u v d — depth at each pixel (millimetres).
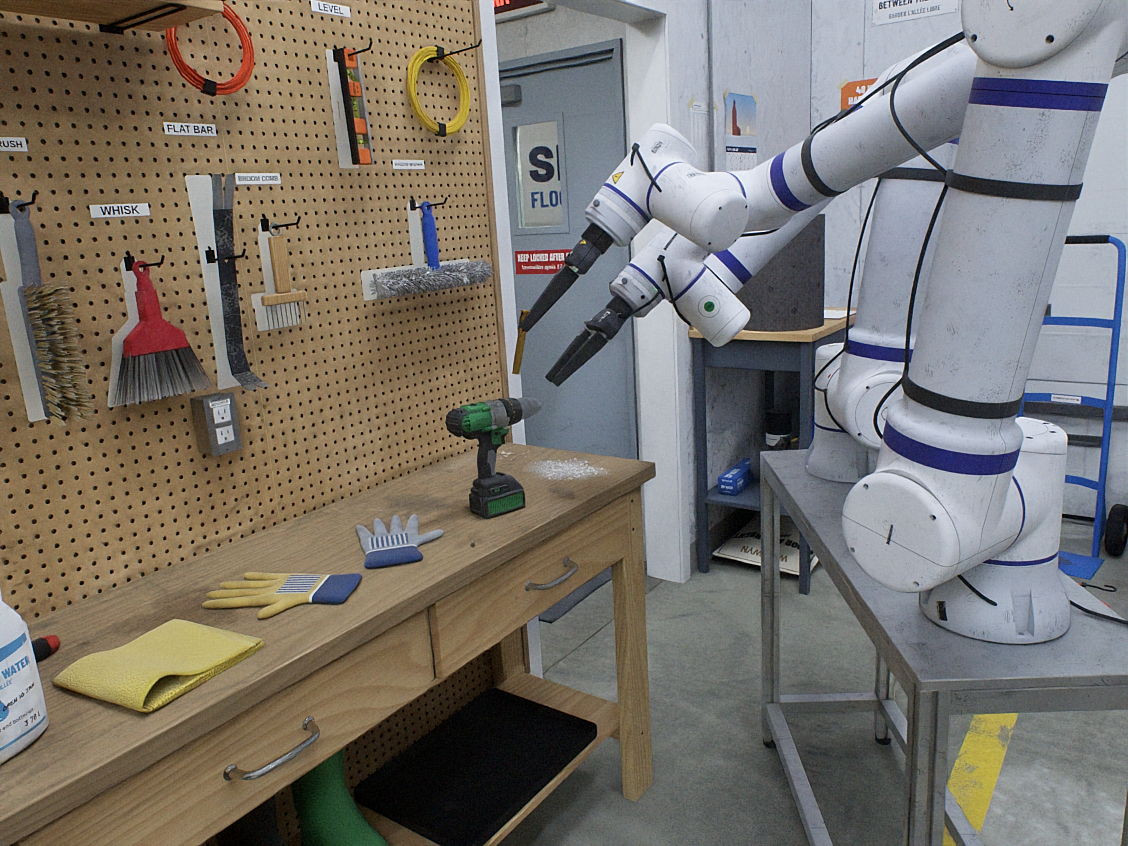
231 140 1580
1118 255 3060
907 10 3680
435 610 1431
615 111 3196
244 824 1471
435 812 1801
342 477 1867
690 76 3034
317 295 1770
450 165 2054
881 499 1072
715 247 1323
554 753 1973
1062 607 1180
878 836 1957
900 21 3706
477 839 1683
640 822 2050
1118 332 3079
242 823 1469
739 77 3364
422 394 2046
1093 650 1141
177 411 1541
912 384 1041
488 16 2135
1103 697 1094
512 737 2043
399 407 1988
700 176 1328
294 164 1696
